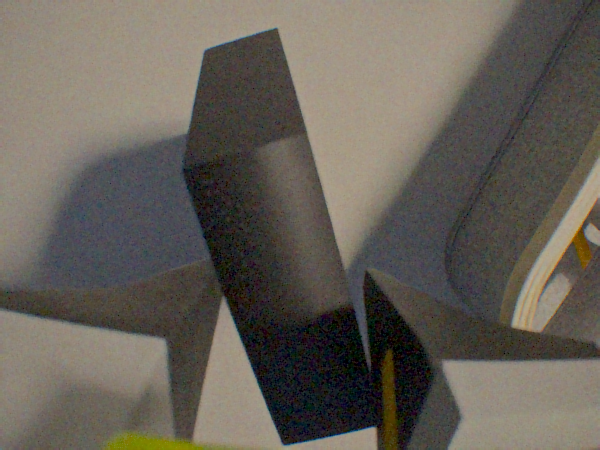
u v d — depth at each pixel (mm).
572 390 51
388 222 294
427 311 82
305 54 265
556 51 254
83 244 302
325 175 286
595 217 239
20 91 271
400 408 71
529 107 262
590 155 174
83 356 50
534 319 308
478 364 57
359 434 344
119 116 276
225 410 339
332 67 267
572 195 176
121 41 263
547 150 222
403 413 69
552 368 56
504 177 254
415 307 84
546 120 235
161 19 259
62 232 300
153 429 51
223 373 329
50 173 288
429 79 267
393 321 84
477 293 247
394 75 267
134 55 265
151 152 283
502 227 233
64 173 288
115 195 291
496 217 244
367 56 264
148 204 293
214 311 100
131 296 73
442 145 279
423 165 283
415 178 285
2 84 269
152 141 281
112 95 273
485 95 269
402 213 292
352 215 293
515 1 250
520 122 265
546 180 211
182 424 69
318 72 268
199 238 299
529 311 188
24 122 277
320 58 265
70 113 276
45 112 275
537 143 234
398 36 260
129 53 265
